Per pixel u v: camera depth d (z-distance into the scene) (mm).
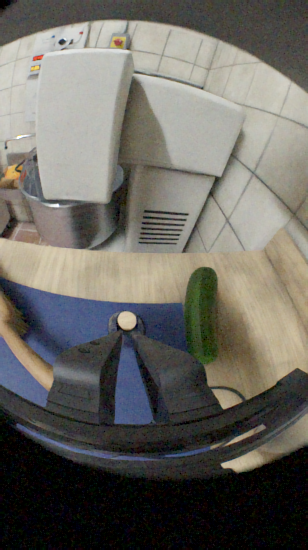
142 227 666
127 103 345
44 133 207
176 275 277
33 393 54
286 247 320
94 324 173
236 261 337
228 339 200
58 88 167
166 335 189
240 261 340
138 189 552
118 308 203
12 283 159
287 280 301
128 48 592
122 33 480
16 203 1029
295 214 326
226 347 189
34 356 75
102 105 209
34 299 161
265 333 212
